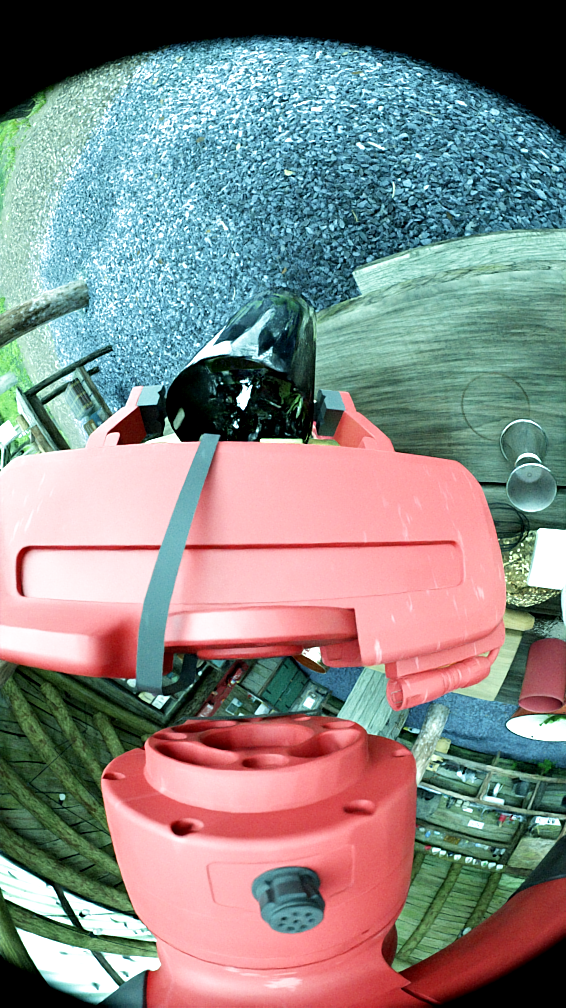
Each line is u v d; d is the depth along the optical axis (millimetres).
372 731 1889
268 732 84
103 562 72
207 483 84
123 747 2330
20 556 68
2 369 3633
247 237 682
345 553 82
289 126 233
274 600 74
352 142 242
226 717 96
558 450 165
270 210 562
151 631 52
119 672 56
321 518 83
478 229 322
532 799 1700
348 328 218
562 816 1102
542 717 366
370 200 411
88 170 427
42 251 1018
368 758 58
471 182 202
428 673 80
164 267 918
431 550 87
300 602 72
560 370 123
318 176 399
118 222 747
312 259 664
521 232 141
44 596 65
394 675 81
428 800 2829
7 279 1442
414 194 335
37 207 641
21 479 76
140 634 52
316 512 84
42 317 1090
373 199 405
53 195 563
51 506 74
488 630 75
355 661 82
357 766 51
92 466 82
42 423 1325
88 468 81
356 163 312
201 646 59
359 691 2223
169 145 347
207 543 76
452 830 2297
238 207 581
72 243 918
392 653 69
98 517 75
